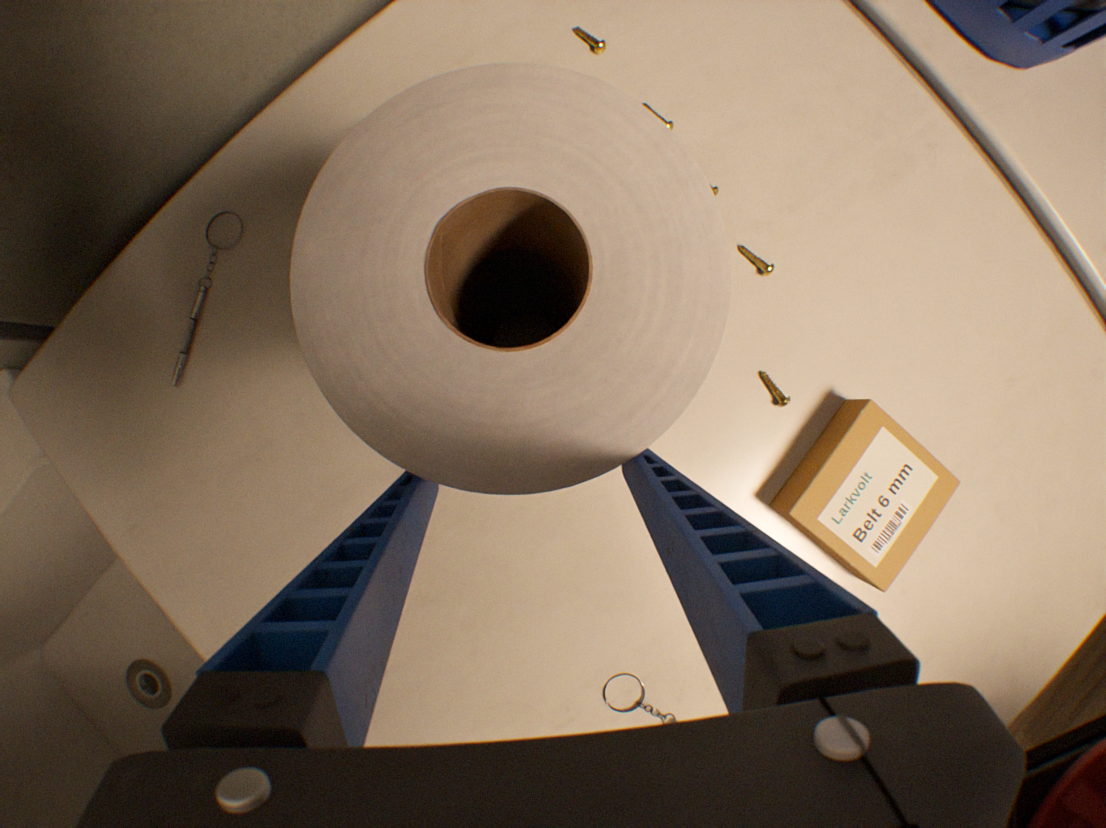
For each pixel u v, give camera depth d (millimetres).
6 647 717
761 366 402
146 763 58
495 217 190
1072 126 410
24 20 288
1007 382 407
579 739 61
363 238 167
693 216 169
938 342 406
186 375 392
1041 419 408
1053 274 409
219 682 77
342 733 82
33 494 526
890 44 429
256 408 393
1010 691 407
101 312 390
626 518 399
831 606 91
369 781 56
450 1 398
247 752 60
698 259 169
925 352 405
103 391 390
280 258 394
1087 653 1420
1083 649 1420
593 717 398
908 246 405
